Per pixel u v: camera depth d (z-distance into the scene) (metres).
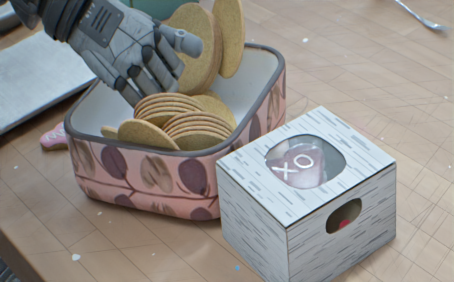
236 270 0.746
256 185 0.714
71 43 0.792
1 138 0.919
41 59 1.011
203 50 0.869
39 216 0.811
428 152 0.873
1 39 1.105
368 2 1.139
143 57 0.784
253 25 1.097
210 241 0.776
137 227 0.794
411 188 0.828
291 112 0.935
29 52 1.027
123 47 0.779
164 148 0.753
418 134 0.898
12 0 0.756
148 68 0.793
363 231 0.740
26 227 0.799
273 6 1.137
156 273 0.745
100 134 0.861
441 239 0.771
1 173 0.868
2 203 0.829
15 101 0.938
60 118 0.944
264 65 0.897
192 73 0.876
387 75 0.991
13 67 0.999
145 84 0.793
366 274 0.739
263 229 0.706
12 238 0.787
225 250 0.766
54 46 1.035
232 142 0.761
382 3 1.136
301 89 0.971
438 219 0.792
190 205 0.771
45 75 0.980
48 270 0.752
